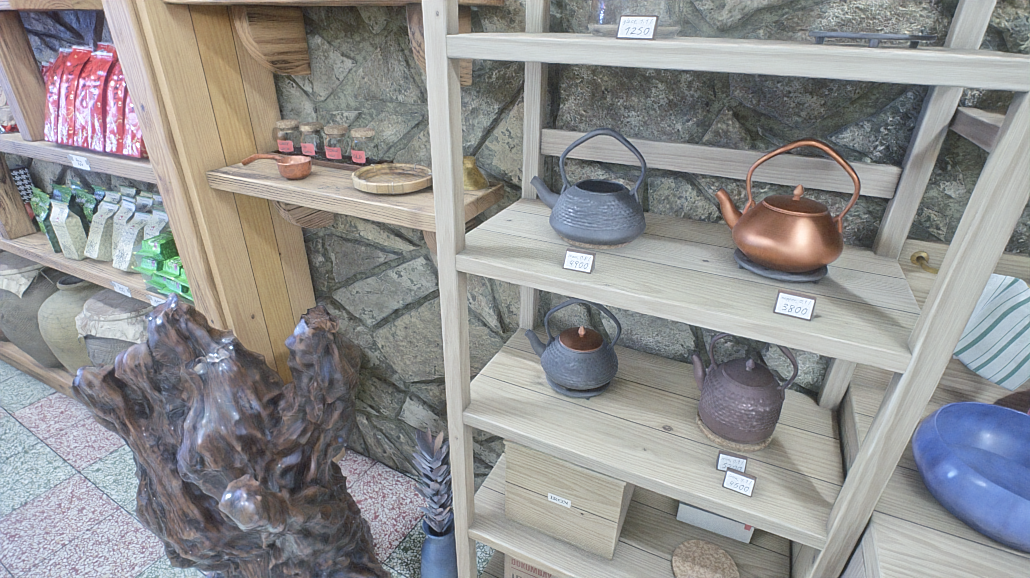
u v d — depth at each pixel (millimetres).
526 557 1084
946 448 706
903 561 647
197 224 1235
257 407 1164
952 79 473
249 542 1283
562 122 1036
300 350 1062
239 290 1351
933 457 719
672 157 939
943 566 641
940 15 727
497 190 1121
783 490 822
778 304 671
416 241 1375
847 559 741
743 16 833
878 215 885
